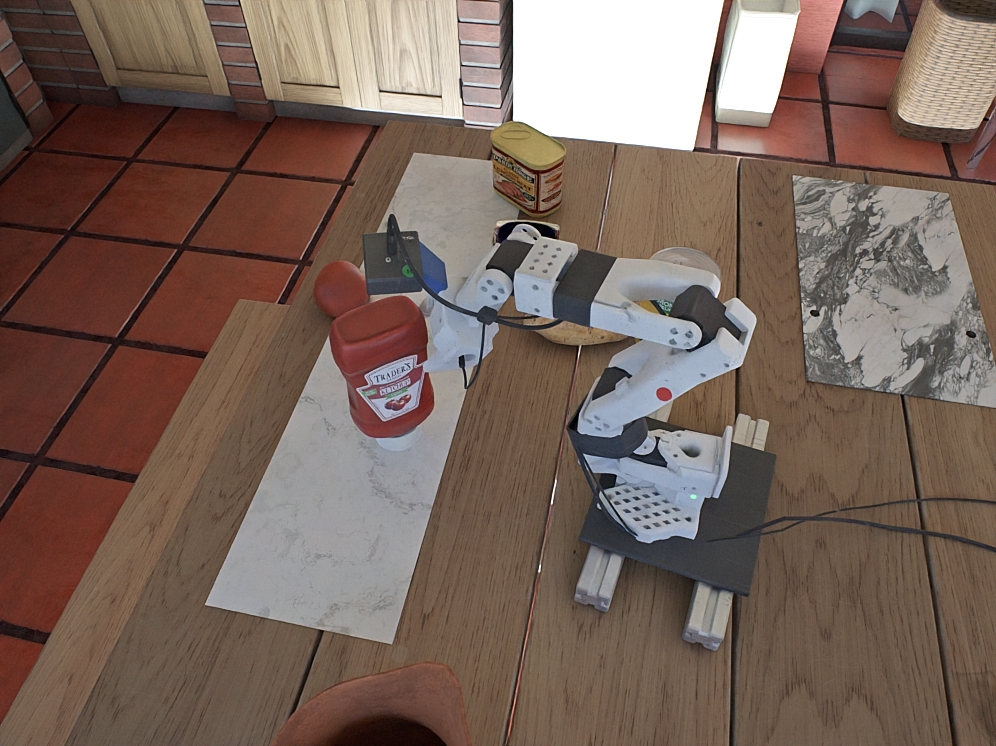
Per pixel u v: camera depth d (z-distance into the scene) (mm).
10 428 1730
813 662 621
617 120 2246
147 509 1077
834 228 961
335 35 2217
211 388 1215
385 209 1002
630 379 562
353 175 2317
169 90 2487
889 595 656
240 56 2335
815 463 743
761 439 725
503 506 719
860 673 614
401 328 639
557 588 666
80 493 1617
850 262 920
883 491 721
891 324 855
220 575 678
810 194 1005
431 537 700
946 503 711
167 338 1898
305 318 879
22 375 1830
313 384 815
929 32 2174
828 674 614
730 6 2529
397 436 749
